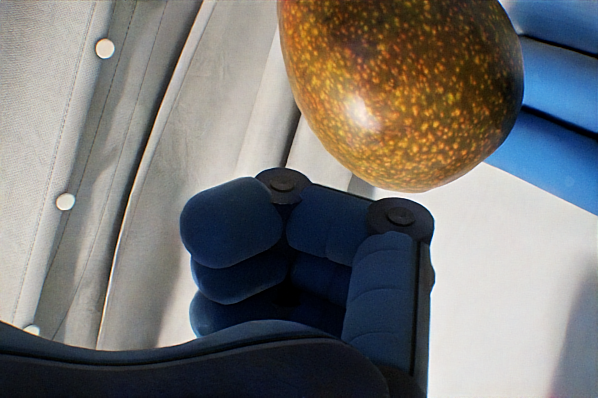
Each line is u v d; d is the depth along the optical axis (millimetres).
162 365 95
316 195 136
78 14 519
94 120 569
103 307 657
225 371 93
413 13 207
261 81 634
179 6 598
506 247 662
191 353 97
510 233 662
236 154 682
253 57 669
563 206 629
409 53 207
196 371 94
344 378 95
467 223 697
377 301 115
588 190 284
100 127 575
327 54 214
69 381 89
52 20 510
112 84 568
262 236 134
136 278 683
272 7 659
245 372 93
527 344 629
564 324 608
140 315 709
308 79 222
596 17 231
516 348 636
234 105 679
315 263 145
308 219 134
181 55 614
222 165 690
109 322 648
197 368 94
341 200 135
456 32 209
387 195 778
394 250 125
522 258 648
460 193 710
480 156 232
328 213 133
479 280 676
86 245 609
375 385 98
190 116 657
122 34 559
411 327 112
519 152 310
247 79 674
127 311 690
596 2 212
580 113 291
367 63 210
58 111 538
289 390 92
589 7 222
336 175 707
